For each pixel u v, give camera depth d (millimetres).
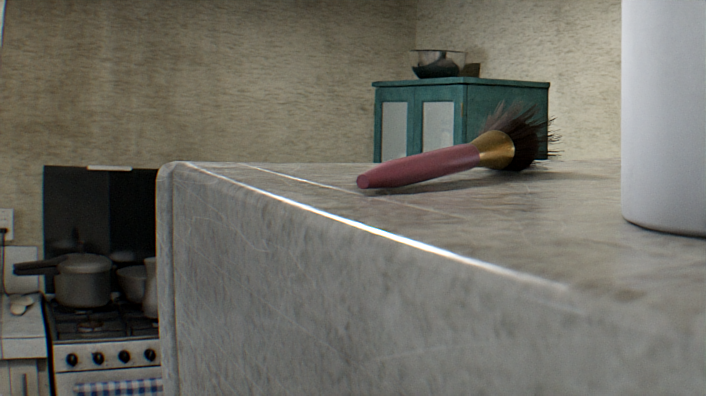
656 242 178
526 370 133
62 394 1743
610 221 216
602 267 145
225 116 2824
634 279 134
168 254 371
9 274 2072
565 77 2744
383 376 173
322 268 203
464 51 3241
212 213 295
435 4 3464
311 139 3102
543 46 2855
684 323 111
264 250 241
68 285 2044
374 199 252
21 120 2203
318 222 209
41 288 2161
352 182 314
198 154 2717
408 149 2747
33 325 1798
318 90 3156
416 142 2708
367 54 3358
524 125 422
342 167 404
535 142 419
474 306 147
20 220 2147
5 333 1669
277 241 232
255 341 246
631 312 118
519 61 2951
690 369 107
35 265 1960
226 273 276
